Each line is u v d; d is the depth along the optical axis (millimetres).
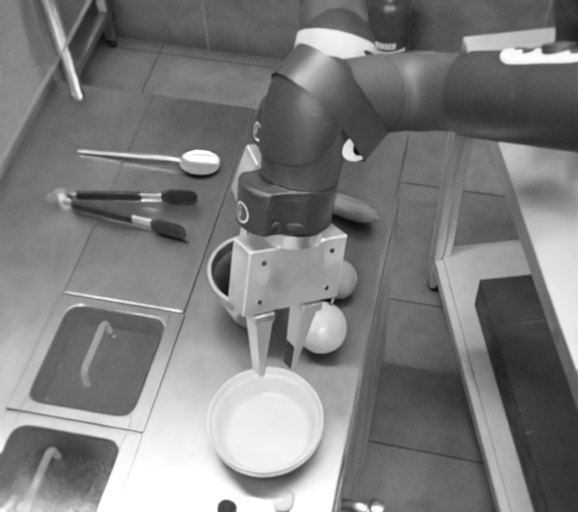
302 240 968
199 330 1244
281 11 2745
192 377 1200
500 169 1575
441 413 2132
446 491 2019
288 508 1083
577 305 1361
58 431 1161
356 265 1303
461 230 2458
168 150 1451
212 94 2806
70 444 1180
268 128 913
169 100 1520
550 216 1465
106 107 1513
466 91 897
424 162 2612
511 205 1531
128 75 2867
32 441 1191
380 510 1293
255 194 924
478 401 1995
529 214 1468
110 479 1115
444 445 2084
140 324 1275
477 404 1990
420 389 2171
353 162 1424
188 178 1413
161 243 1337
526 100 838
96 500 1156
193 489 1108
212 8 2793
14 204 1390
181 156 1442
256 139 1132
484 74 882
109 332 1289
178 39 2921
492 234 2447
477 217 2484
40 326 1256
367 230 1342
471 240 2437
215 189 1398
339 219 1356
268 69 2868
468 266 2201
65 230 1357
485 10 2592
